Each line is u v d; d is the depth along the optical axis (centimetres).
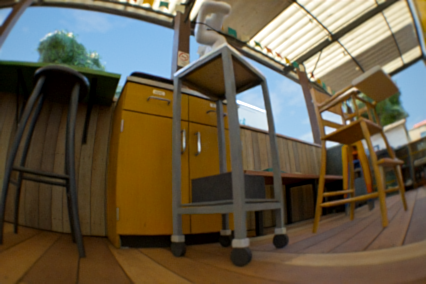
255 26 290.2
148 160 106.9
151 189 103.6
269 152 222.2
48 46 577.7
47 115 120.5
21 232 71.8
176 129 93.6
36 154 110.6
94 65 736.9
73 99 77.3
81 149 129.9
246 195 78.7
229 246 102.8
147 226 97.1
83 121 135.1
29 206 98.9
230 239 100.2
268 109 99.8
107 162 137.9
